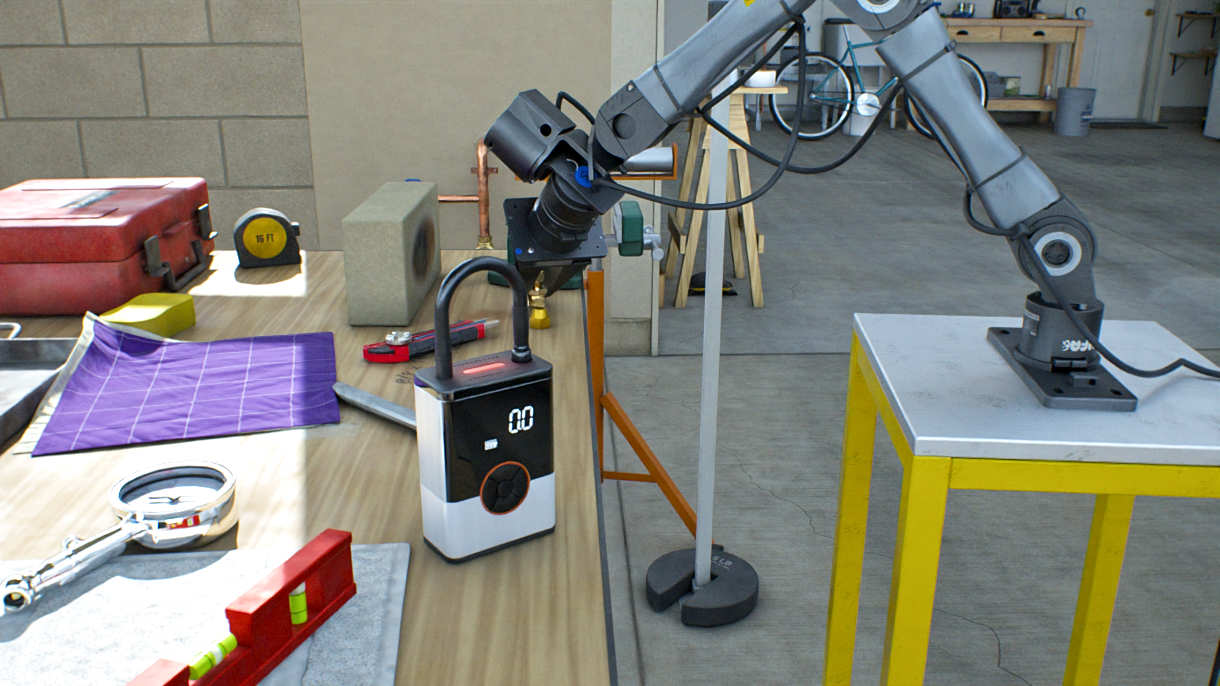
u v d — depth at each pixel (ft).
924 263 14.259
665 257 14.524
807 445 8.498
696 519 6.840
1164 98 30.304
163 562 2.066
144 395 2.938
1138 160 23.395
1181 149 25.170
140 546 2.108
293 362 3.205
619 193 3.276
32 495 2.368
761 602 6.302
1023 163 2.804
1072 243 2.784
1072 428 2.618
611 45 9.609
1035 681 5.566
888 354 3.154
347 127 9.757
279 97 9.643
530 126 3.241
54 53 9.428
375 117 9.738
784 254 14.717
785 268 13.967
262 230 4.299
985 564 6.721
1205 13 28.672
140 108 9.619
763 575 6.596
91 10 9.323
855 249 15.023
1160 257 14.659
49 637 1.820
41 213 3.717
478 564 2.094
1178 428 2.618
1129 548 6.911
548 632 1.871
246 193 9.918
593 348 6.765
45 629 1.843
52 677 1.710
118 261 3.607
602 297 6.674
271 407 2.857
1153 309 12.212
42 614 1.888
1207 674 5.612
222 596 1.951
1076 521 7.270
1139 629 6.020
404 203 3.726
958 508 7.457
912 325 3.431
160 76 9.537
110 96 9.572
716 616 6.018
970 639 5.935
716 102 3.190
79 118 9.639
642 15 9.521
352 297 3.537
